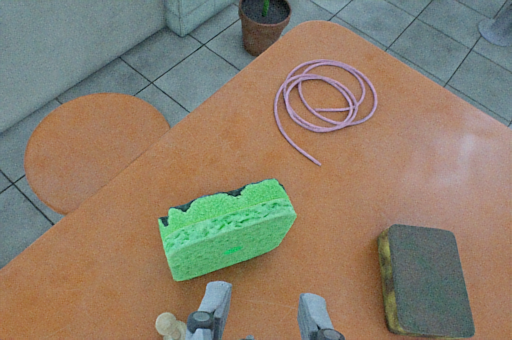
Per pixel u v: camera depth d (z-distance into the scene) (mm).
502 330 332
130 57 1438
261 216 248
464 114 457
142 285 318
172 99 1360
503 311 341
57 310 302
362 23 1688
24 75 1147
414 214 380
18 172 1156
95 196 353
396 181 398
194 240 235
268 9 1428
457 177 409
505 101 1539
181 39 1516
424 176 405
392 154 415
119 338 297
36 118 1259
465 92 1540
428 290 310
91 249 329
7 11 984
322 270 342
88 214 344
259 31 1354
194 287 322
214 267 317
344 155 407
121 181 364
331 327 159
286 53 476
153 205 355
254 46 1454
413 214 380
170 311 311
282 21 1401
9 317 296
